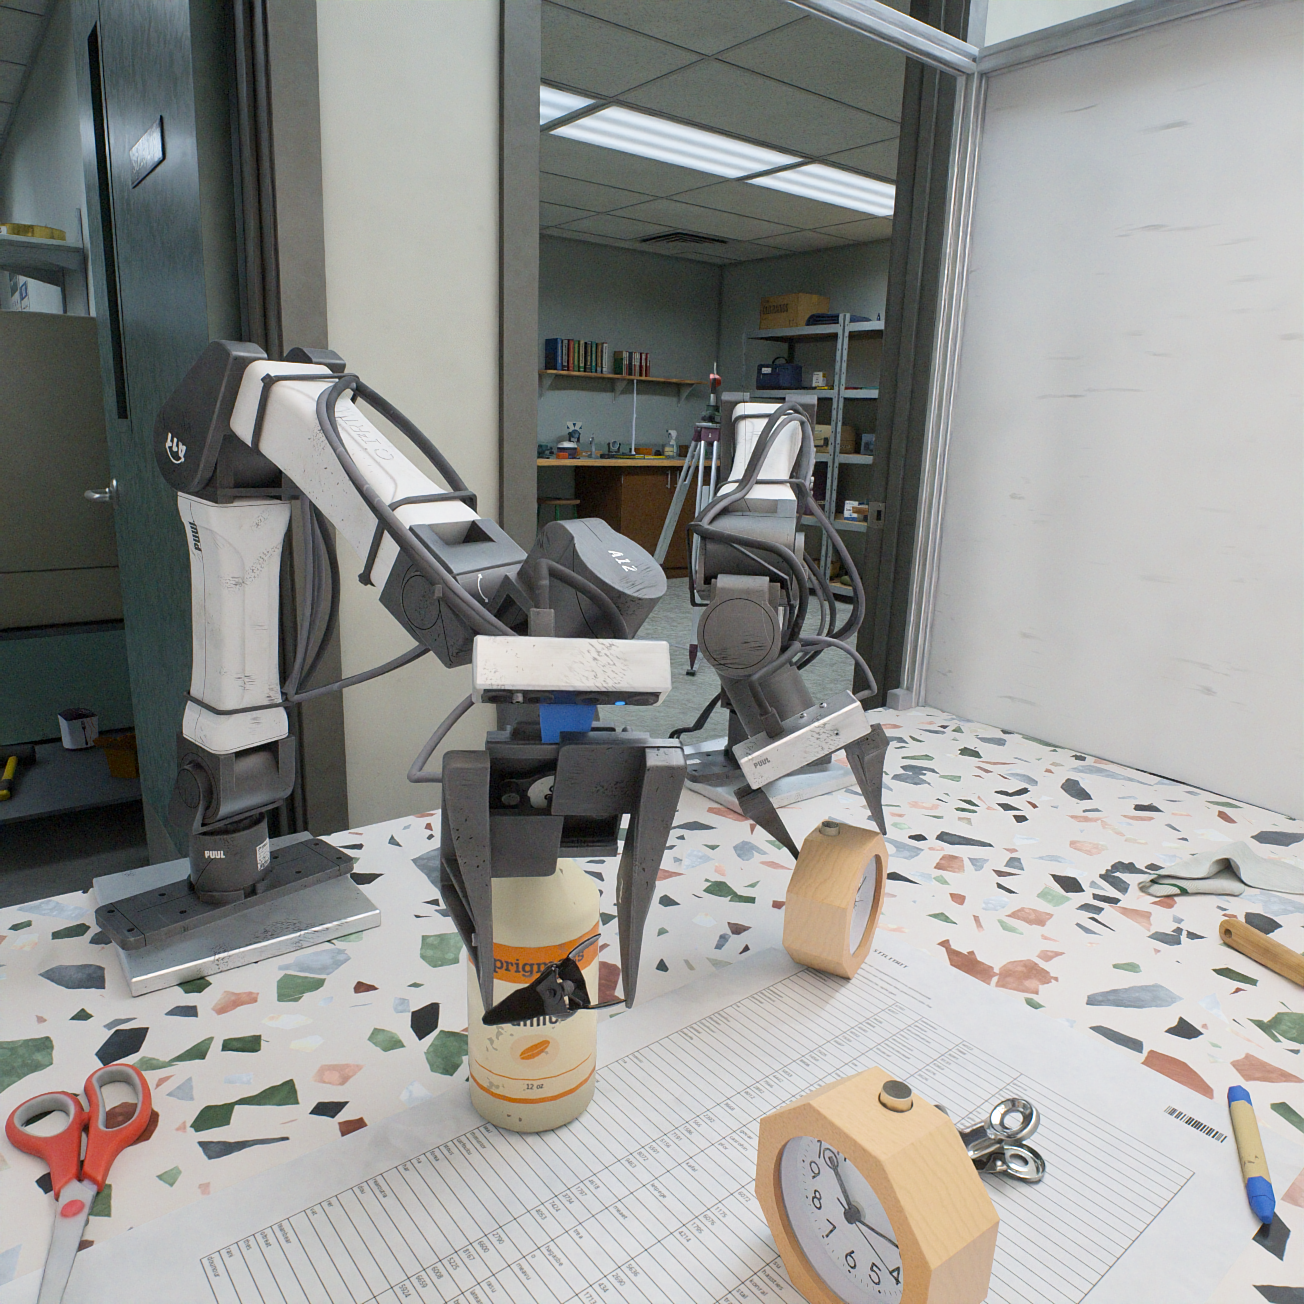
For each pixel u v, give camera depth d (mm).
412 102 1223
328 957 742
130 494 1857
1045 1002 716
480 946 437
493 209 1322
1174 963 775
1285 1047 669
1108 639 1248
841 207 5495
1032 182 1254
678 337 7570
